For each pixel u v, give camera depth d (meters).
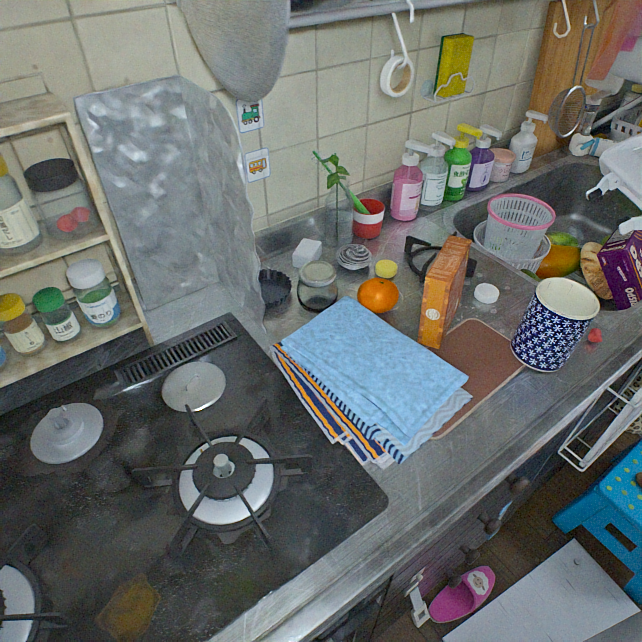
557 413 0.632
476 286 0.841
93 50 0.557
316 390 0.654
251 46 0.436
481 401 0.649
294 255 0.866
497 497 0.844
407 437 0.598
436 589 1.204
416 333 0.755
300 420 0.626
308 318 0.782
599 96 1.117
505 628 1.121
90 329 0.684
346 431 0.607
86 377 0.683
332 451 0.591
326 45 0.741
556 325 0.627
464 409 0.639
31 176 0.521
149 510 0.535
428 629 1.136
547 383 0.676
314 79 0.765
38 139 0.577
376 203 0.953
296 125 0.797
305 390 0.657
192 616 0.454
